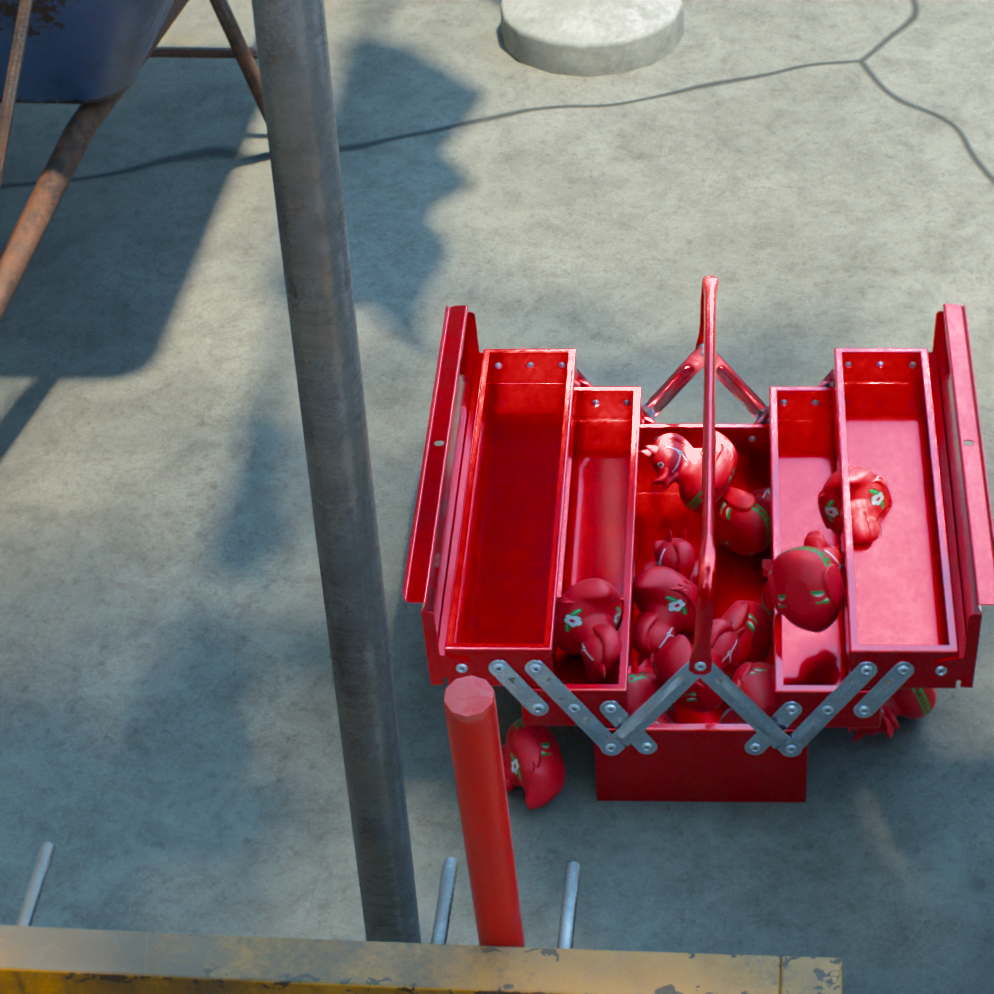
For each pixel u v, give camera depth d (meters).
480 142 3.486
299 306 1.593
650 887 2.407
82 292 3.247
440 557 2.498
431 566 2.400
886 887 2.391
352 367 1.627
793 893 2.392
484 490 2.647
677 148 3.448
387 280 3.232
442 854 2.454
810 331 3.100
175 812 2.516
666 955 1.282
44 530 2.873
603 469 2.746
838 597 2.439
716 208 3.326
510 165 3.435
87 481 2.940
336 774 2.547
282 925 2.393
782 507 2.681
